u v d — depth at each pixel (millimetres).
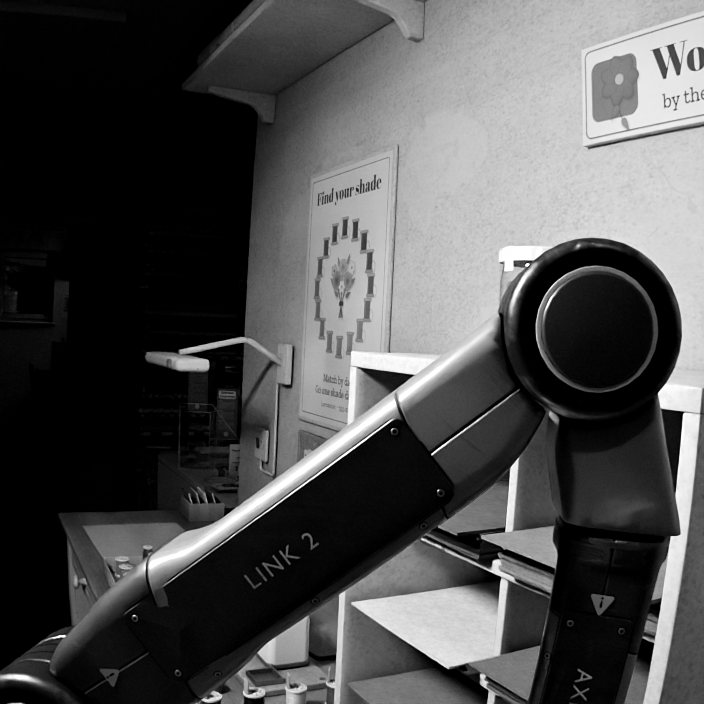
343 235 1717
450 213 1360
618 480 336
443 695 896
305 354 1883
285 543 351
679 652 492
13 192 5195
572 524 354
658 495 334
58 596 3478
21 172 5051
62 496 5562
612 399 325
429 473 342
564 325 324
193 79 2002
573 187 1078
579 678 343
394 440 344
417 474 343
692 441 484
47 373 7964
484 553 747
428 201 1425
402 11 1419
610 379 322
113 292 5346
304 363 1887
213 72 1941
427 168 1430
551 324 325
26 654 397
